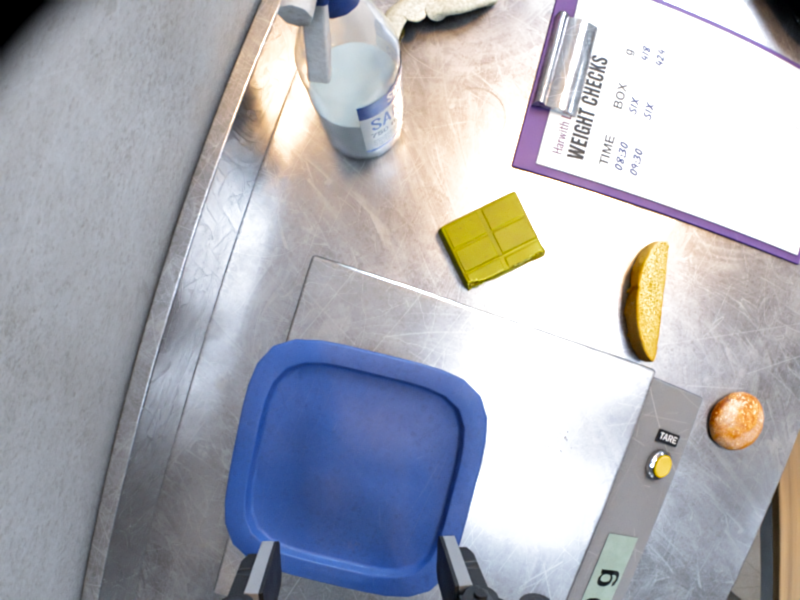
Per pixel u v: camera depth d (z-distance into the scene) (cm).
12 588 29.4
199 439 46.0
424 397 26.2
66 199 24.4
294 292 44.7
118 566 41.7
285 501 26.8
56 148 22.2
